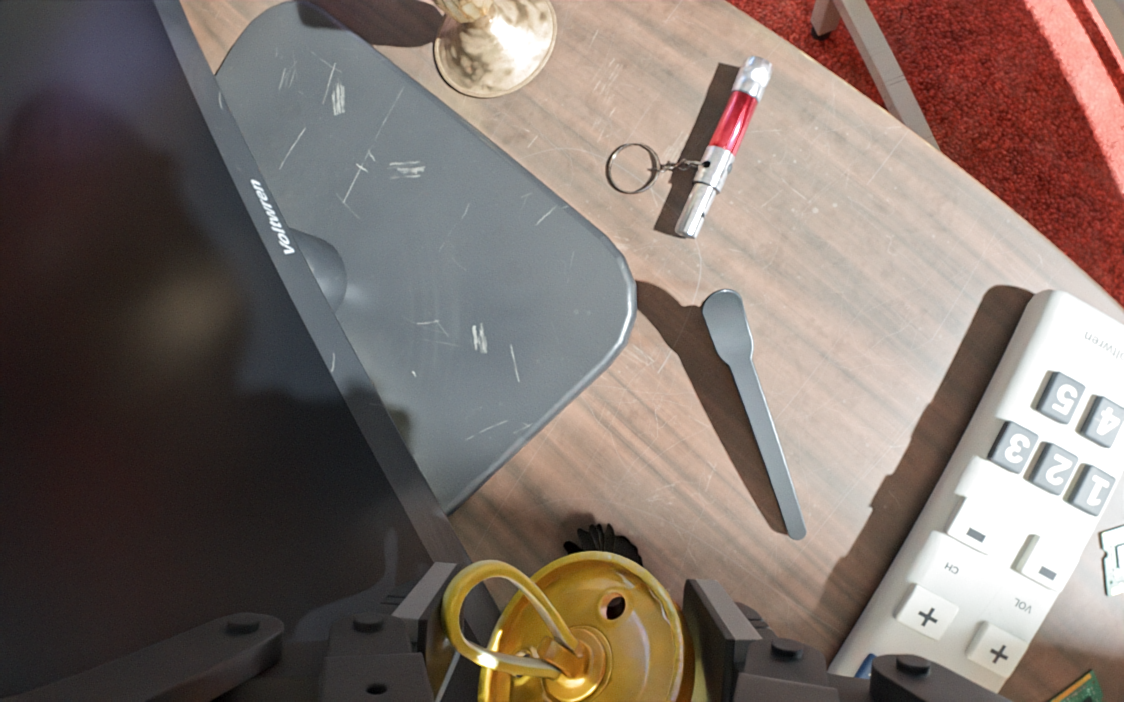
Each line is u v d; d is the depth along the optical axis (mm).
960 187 234
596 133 273
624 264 252
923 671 78
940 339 235
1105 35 665
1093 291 219
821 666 82
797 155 251
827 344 246
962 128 718
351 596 147
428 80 295
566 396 256
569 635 112
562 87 278
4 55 129
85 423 107
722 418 256
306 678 80
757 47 256
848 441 243
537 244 261
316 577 140
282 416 165
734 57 259
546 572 136
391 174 280
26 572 81
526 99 282
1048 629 219
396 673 64
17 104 129
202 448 132
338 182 287
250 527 131
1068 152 683
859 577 240
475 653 103
